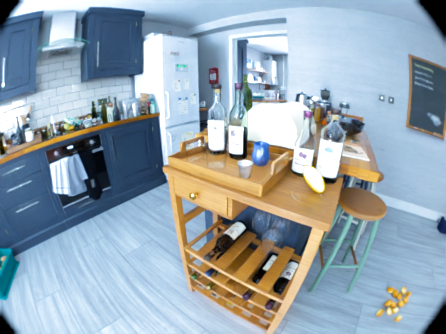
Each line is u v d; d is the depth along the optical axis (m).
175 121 2.314
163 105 2.112
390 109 1.497
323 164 0.578
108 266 1.206
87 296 0.915
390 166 1.677
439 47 0.715
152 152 2.257
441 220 1.120
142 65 2.129
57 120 1.673
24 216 1.116
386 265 1.039
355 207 0.802
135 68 2.019
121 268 1.210
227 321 0.884
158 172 2.402
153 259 1.332
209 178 0.639
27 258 1.026
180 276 1.201
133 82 2.373
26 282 0.800
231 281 0.957
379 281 0.929
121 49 1.788
